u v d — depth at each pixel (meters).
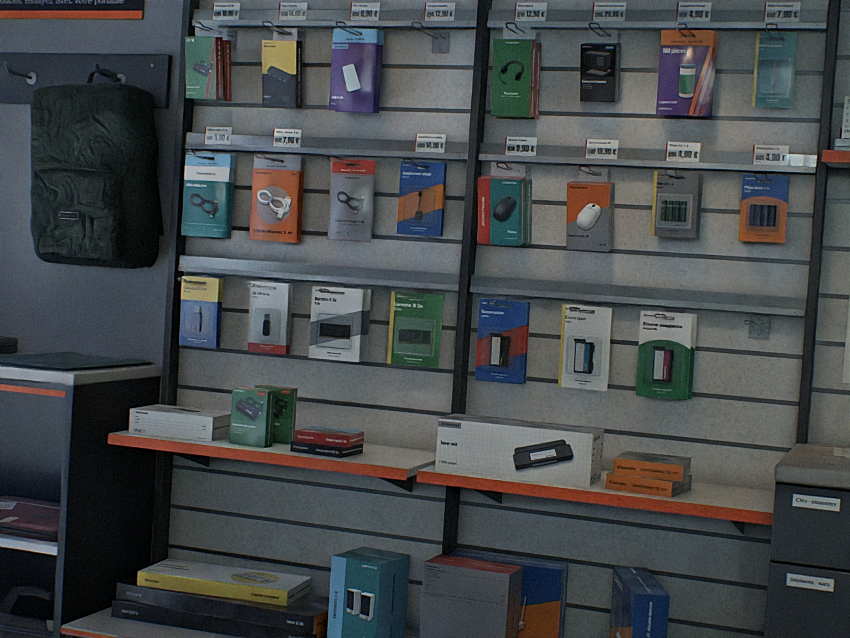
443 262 2.968
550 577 2.756
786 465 2.356
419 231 2.919
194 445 2.869
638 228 2.825
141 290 3.253
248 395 2.878
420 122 2.980
